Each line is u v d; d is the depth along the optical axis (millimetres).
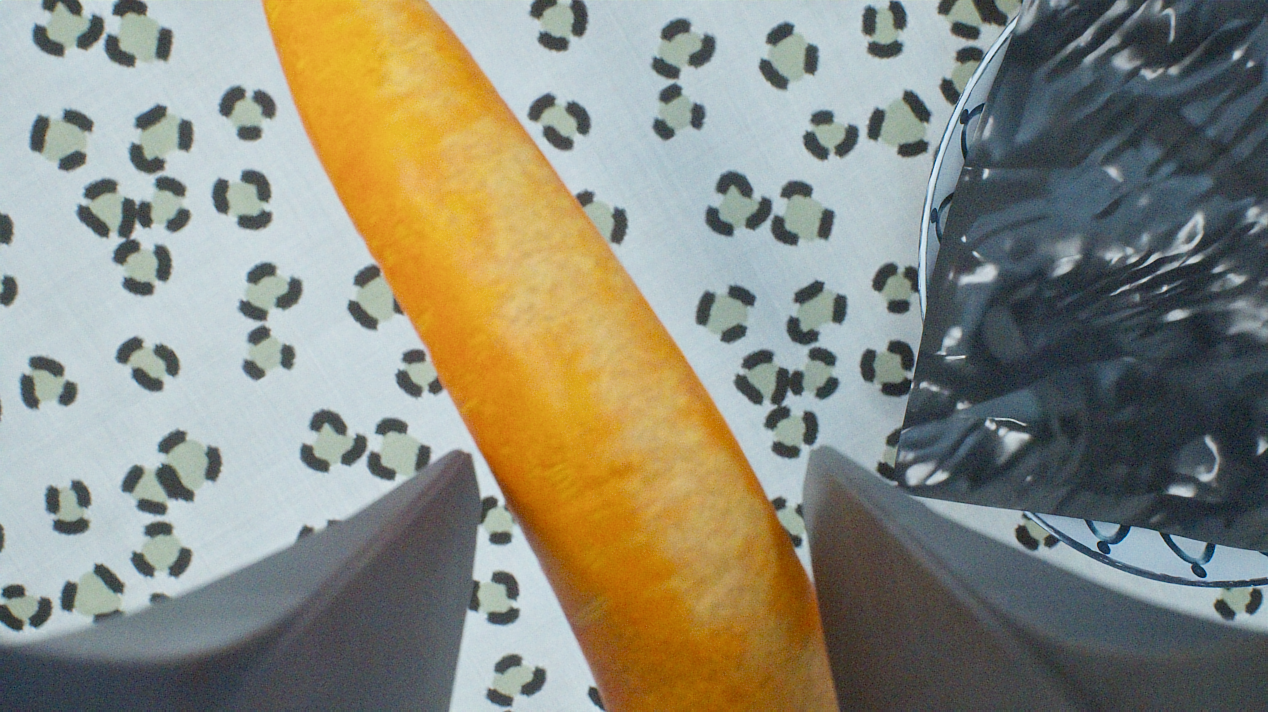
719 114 357
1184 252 308
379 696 97
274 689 71
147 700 56
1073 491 334
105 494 360
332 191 352
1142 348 326
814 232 363
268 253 354
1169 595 388
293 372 359
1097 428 330
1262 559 352
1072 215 315
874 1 355
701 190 359
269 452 362
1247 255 304
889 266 366
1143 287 315
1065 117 321
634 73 353
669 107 355
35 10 340
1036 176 320
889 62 358
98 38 342
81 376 355
